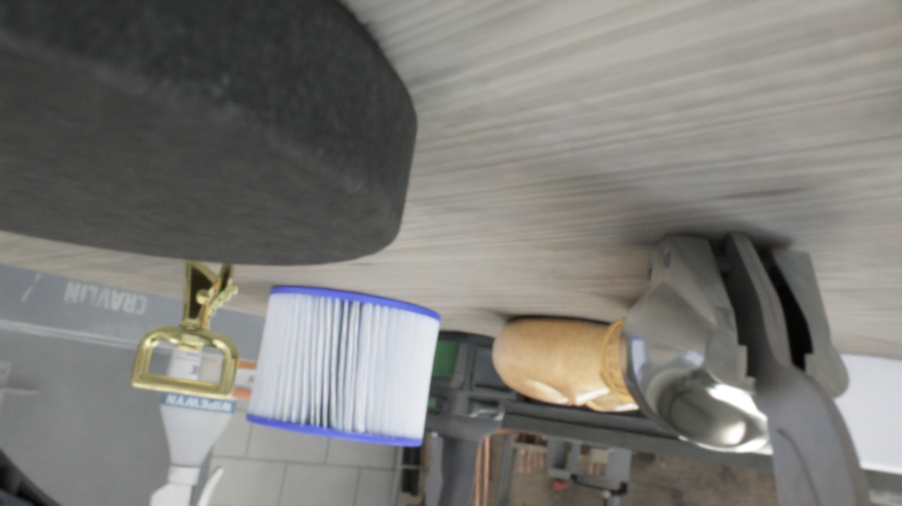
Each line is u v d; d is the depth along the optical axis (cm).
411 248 29.9
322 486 370.2
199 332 28.9
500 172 18.8
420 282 38.1
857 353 40.4
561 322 42.3
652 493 285.3
